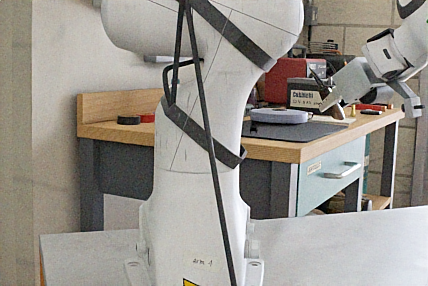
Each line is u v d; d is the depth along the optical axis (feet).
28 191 4.074
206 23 2.254
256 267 2.510
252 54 2.278
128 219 5.150
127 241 2.868
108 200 4.866
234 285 2.062
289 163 3.692
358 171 5.301
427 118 8.392
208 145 2.146
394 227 3.298
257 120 4.693
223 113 2.328
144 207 2.459
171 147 2.334
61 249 2.696
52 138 4.200
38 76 4.019
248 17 2.236
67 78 4.292
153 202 2.393
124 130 4.176
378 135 8.906
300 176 3.843
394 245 2.973
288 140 3.895
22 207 4.116
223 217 2.101
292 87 5.880
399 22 8.614
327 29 9.079
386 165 6.956
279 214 3.752
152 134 4.079
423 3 3.377
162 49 2.362
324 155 4.293
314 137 4.062
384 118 5.884
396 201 8.878
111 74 4.765
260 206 3.890
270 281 2.439
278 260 2.698
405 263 2.708
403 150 8.767
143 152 4.240
